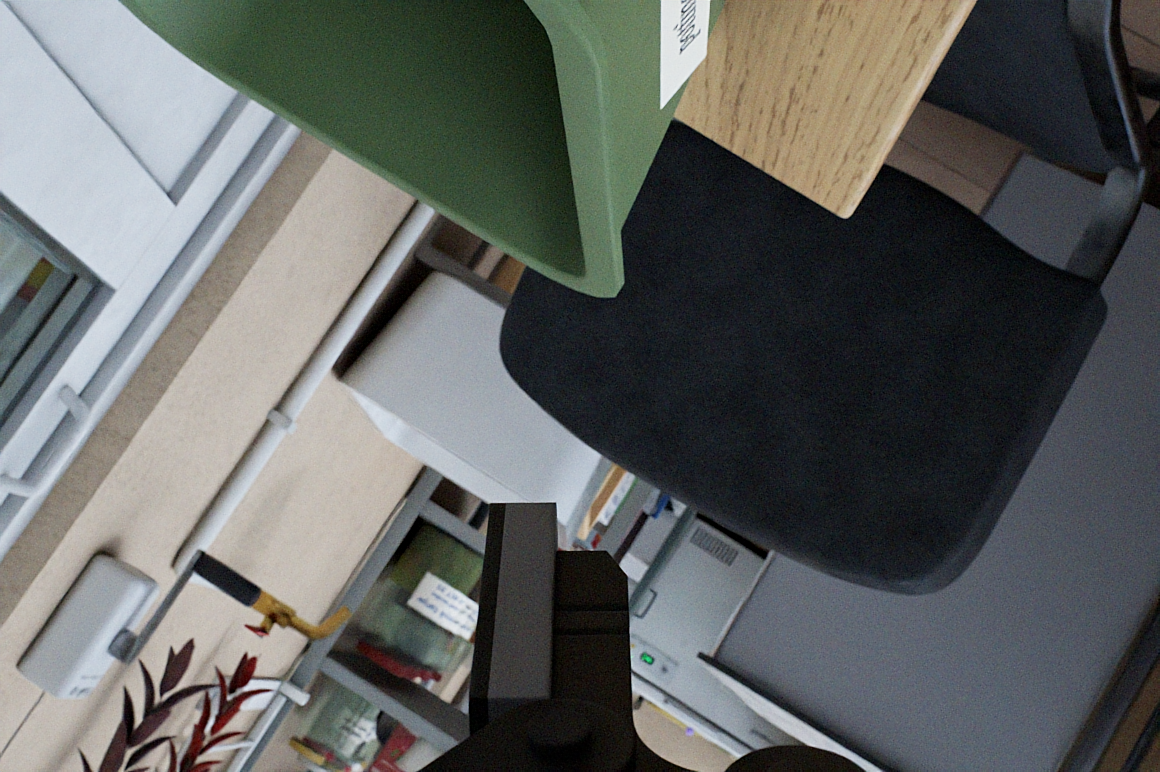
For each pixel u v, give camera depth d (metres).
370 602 3.862
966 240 1.350
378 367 2.248
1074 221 2.223
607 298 1.492
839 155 0.619
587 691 0.150
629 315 1.481
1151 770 3.521
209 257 1.716
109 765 2.143
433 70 0.577
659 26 0.450
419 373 2.247
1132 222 1.300
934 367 1.328
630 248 1.493
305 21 0.583
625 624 0.160
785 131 0.628
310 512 2.687
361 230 2.023
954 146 2.624
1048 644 2.053
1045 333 1.280
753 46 0.575
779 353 1.410
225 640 2.656
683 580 7.816
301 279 1.913
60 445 1.605
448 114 0.575
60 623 1.778
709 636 7.771
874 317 1.373
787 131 0.627
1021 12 1.090
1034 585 2.081
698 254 1.467
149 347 1.707
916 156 2.743
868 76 0.544
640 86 0.461
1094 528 2.084
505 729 0.137
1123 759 3.726
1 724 1.851
